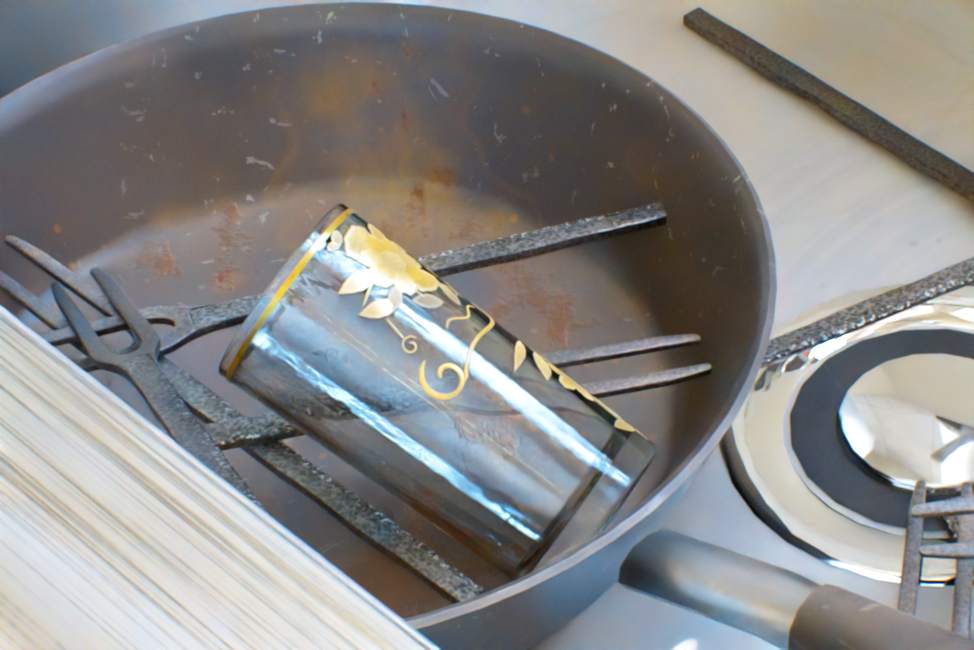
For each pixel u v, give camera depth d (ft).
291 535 1.182
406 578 1.948
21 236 2.170
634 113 2.122
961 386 2.047
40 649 1.128
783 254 2.182
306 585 1.149
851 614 1.689
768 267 1.951
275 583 1.151
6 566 1.162
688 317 2.063
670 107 2.093
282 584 1.150
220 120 2.230
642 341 2.009
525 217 2.206
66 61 2.240
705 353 2.019
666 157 2.099
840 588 1.718
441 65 2.207
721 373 1.962
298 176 2.251
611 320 2.121
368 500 2.005
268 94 2.231
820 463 2.015
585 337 2.110
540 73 2.173
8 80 2.209
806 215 2.213
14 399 1.242
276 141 2.242
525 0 2.447
